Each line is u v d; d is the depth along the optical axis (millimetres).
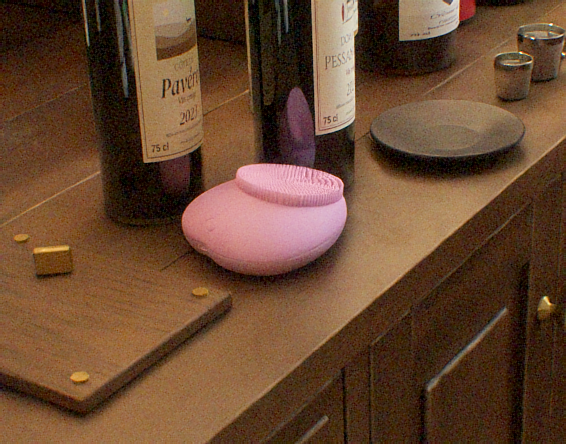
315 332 787
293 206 852
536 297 1136
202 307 795
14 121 1115
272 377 744
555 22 1296
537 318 1150
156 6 852
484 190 955
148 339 764
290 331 789
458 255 914
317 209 858
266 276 852
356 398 886
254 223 841
